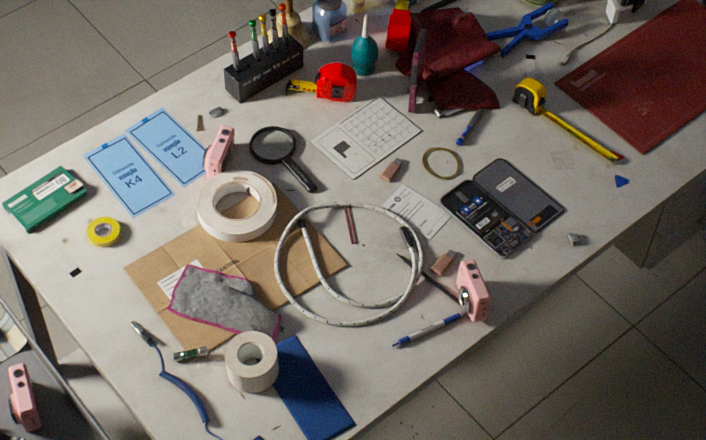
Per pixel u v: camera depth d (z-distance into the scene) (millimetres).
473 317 1948
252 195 2113
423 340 1942
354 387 1886
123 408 2503
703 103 2276
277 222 2078
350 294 1994
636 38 2381
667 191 2146
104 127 2208
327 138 2202
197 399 1853
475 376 2799
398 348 1932
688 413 2753
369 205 2101
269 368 1845
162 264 2018
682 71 2327
